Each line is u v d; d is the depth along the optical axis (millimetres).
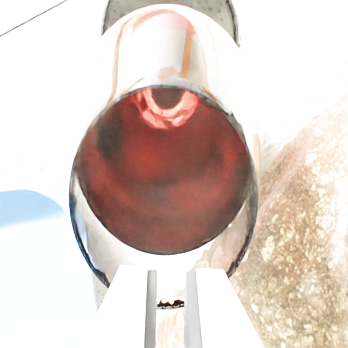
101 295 476
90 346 123
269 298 396
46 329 472
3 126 450
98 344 124
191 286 153
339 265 388
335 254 388
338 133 404
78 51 440
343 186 393
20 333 473
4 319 473
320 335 389
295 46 439
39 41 438
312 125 418
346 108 411
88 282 423
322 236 391
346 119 406
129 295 144
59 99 446
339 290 387
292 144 434
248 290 404
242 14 435
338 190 394
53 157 455
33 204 455
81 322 466
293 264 395
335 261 388
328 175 397
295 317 391
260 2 433
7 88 445
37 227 459
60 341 470
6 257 464
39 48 439
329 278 388
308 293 391
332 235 391
